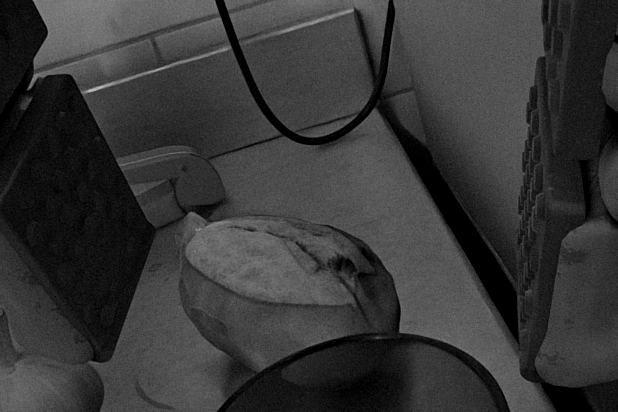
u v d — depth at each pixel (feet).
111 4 1.876
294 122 1.985
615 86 0.204
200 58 1.891
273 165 1.848
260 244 1.098
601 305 0.275
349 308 1.008
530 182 0.284
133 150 1.972
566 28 0.200
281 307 1.016
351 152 1.788
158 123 1.949
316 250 1.083
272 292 1.024
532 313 0.293
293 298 1.012
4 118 0.319
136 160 1.676
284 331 1.002
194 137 1.974
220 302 1.078
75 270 0.336
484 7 1.044
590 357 0.297
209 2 1.898
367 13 1.950
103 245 0.360
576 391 1.194
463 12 1.169
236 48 1.783
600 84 0.206
